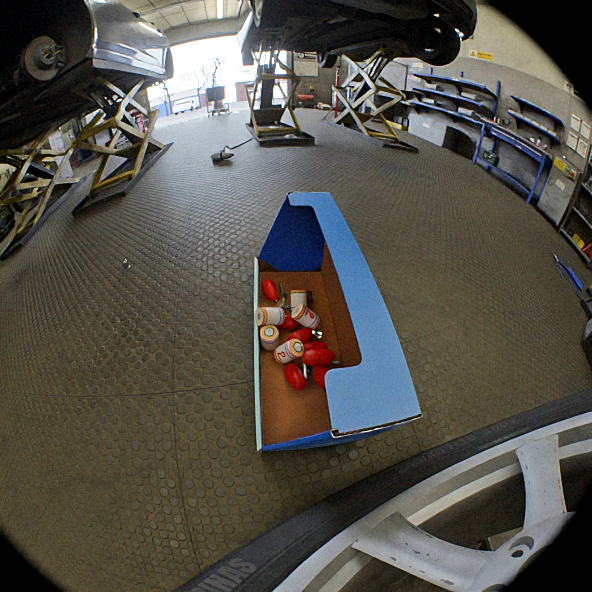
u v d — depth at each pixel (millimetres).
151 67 1293
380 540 132
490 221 1008
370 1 395
